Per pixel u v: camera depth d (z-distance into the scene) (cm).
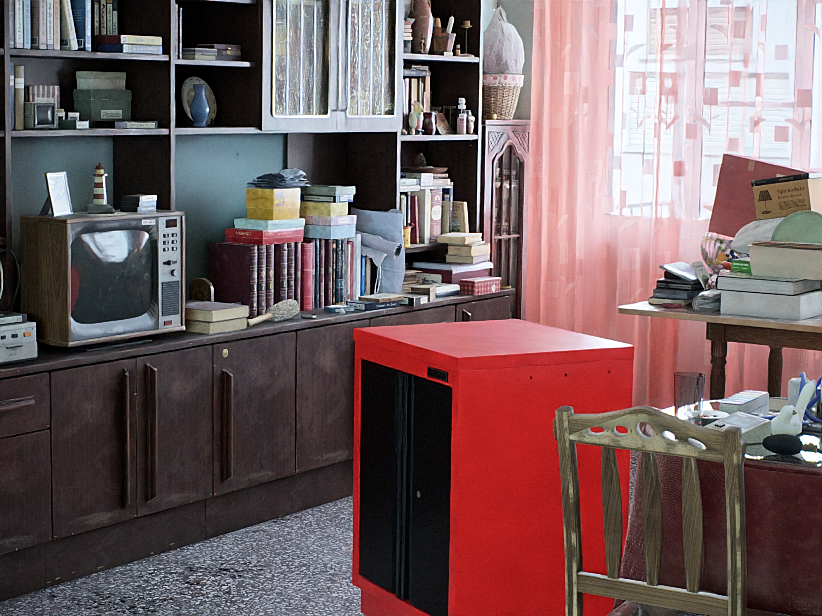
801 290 624.4
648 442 322.7
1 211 519.3
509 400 442.7
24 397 506.0
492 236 757.6
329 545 582.1
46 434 515.6
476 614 445.7
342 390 639.1
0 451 500.8
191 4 614.4
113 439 539.9
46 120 531.8
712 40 744.0
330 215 651.6
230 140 642.9
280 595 522.5
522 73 786.1
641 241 747.6
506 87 757.5
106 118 572.7
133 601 513.5
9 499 505.3
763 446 380.8
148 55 563.8
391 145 687.1
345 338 637.9
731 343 718.7
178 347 559.9
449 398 440.1
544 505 451.8
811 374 697.4
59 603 509.9
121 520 545.9
